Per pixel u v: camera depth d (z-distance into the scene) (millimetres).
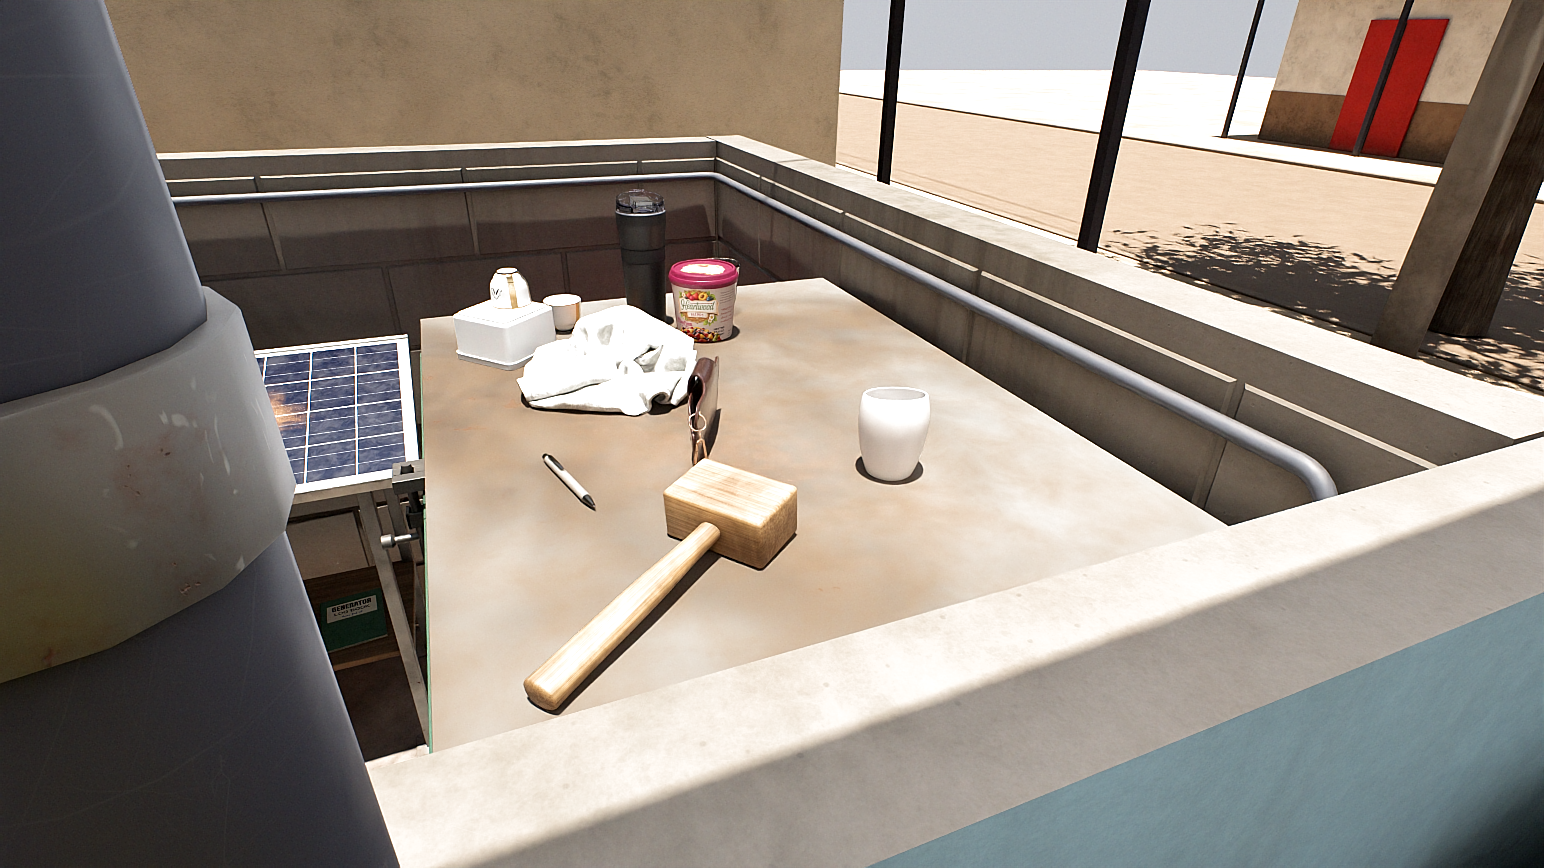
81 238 75
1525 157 4757
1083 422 1033
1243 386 813
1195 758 355
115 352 79
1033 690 364
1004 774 323
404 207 1954
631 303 1306
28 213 70
